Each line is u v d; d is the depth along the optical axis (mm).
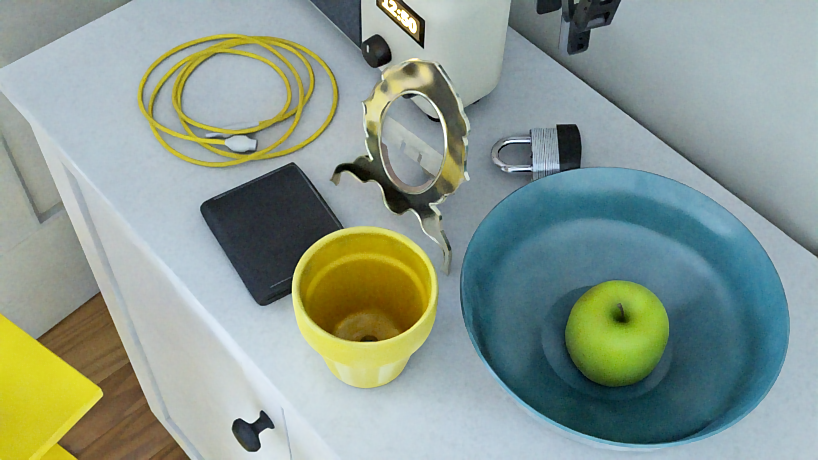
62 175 1033
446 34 825
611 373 740
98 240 1117
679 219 815
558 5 789
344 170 874
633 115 969
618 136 930
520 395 745
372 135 834
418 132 927
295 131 924
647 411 754
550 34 999
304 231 837
